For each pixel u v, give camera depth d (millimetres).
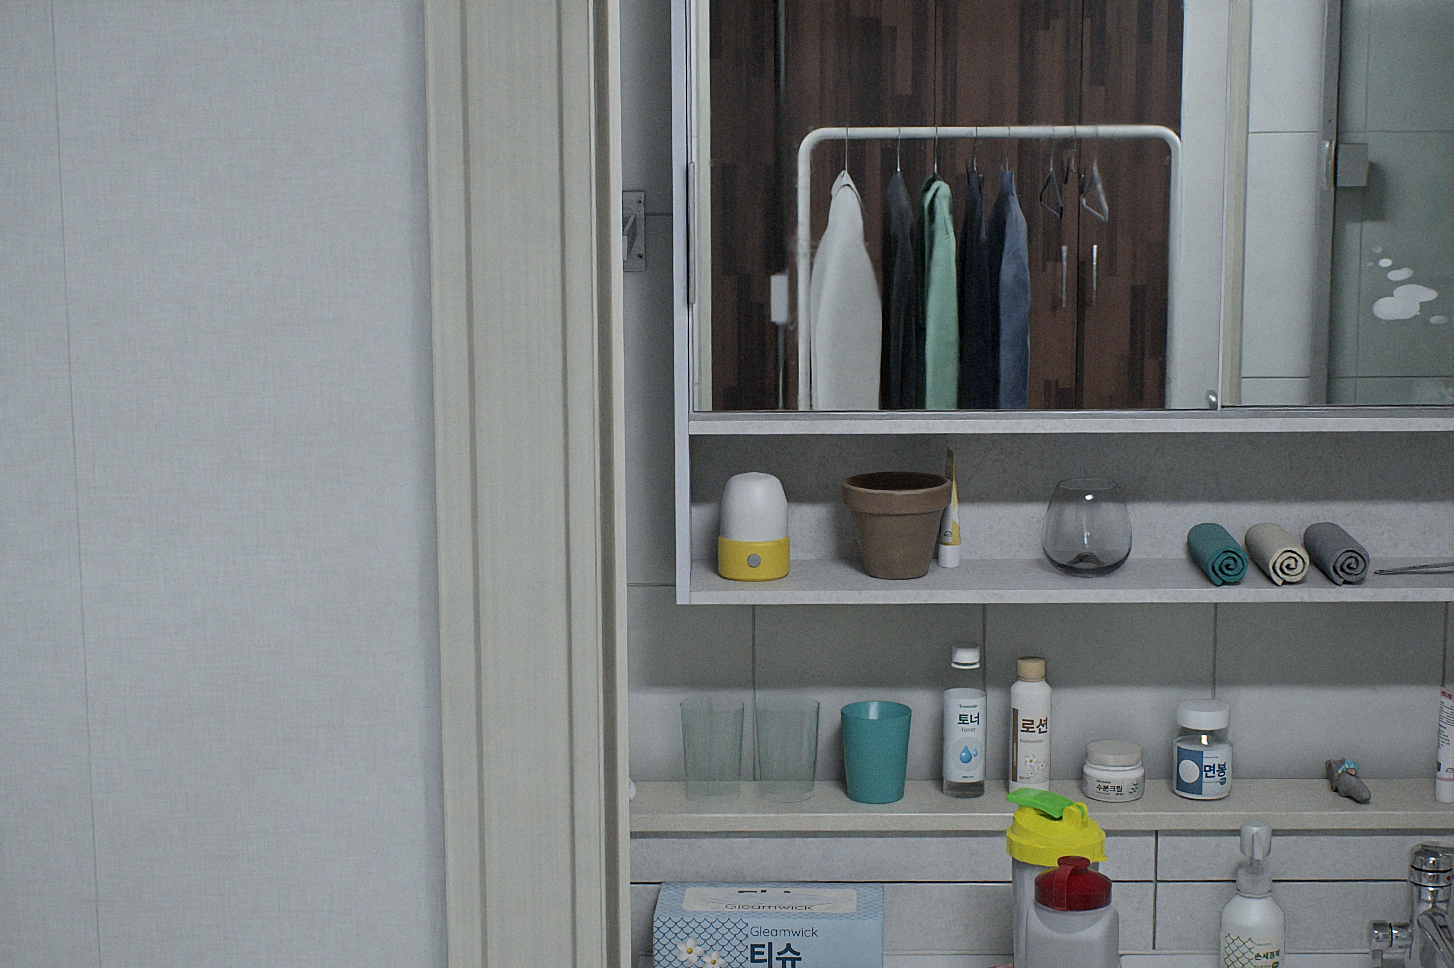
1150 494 2856
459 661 925
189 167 903
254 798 943
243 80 897
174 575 928
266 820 944
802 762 2920
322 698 936
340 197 904
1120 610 2888
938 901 2833
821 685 2904
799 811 2812
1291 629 2891
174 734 939
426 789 942
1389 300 2687
